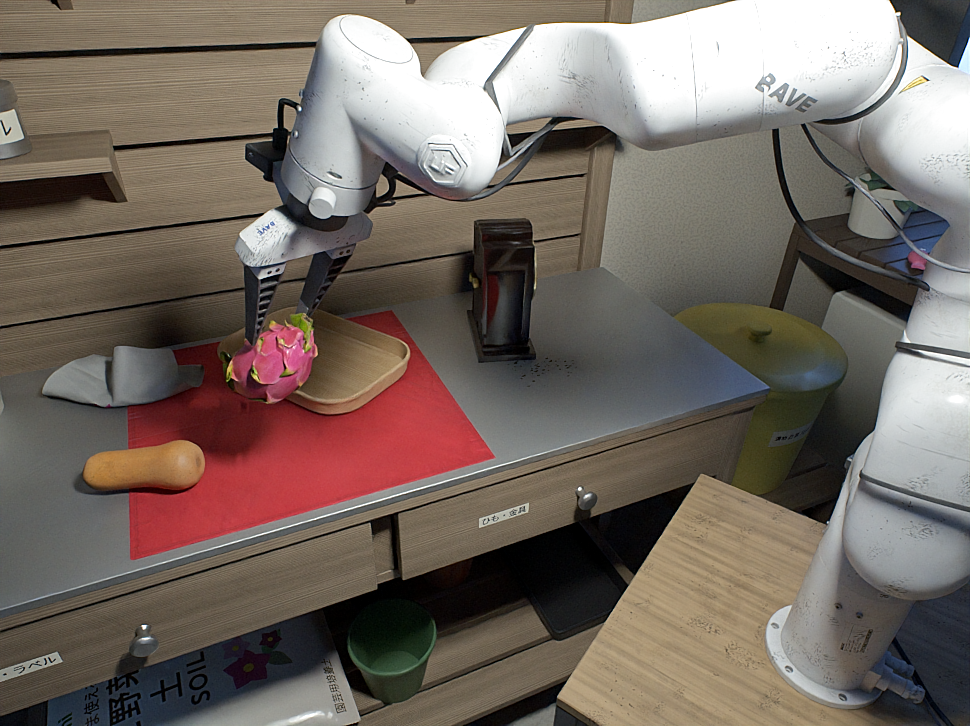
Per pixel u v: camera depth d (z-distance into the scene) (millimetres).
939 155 419
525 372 1027
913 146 437
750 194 1498
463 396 971
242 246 555
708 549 881
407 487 812
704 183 1425
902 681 693
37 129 863
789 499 1453
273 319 1092
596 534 1583
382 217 1122
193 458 778
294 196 552
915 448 475
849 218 1552
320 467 837
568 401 967
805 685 714
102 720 1107
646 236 1435
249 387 693
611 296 1247
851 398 1693
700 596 819
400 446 874
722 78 426
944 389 463
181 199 978
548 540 1535
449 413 935
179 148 942
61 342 1012
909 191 456
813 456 1575
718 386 1008
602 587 1429
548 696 1436
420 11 980
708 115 442
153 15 851
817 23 407
